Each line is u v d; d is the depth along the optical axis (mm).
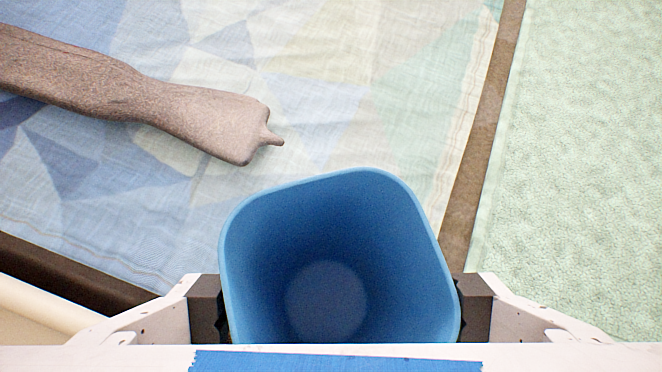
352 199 132
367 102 246
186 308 97
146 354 61
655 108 260
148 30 255
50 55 209
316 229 152
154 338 89
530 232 214
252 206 110
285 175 220
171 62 246
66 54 210
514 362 59
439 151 235
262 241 132
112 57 229
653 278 209
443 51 269
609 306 201
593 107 256
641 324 198
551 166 234
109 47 247
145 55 247
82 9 258
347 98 246
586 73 268
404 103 248
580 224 219
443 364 58
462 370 57
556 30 283
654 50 283
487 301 98
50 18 253
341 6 279
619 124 251
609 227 220
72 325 122
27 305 124
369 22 275
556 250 211
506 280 202
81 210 202
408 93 251
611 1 302
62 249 193
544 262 208
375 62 260
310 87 247
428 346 64
